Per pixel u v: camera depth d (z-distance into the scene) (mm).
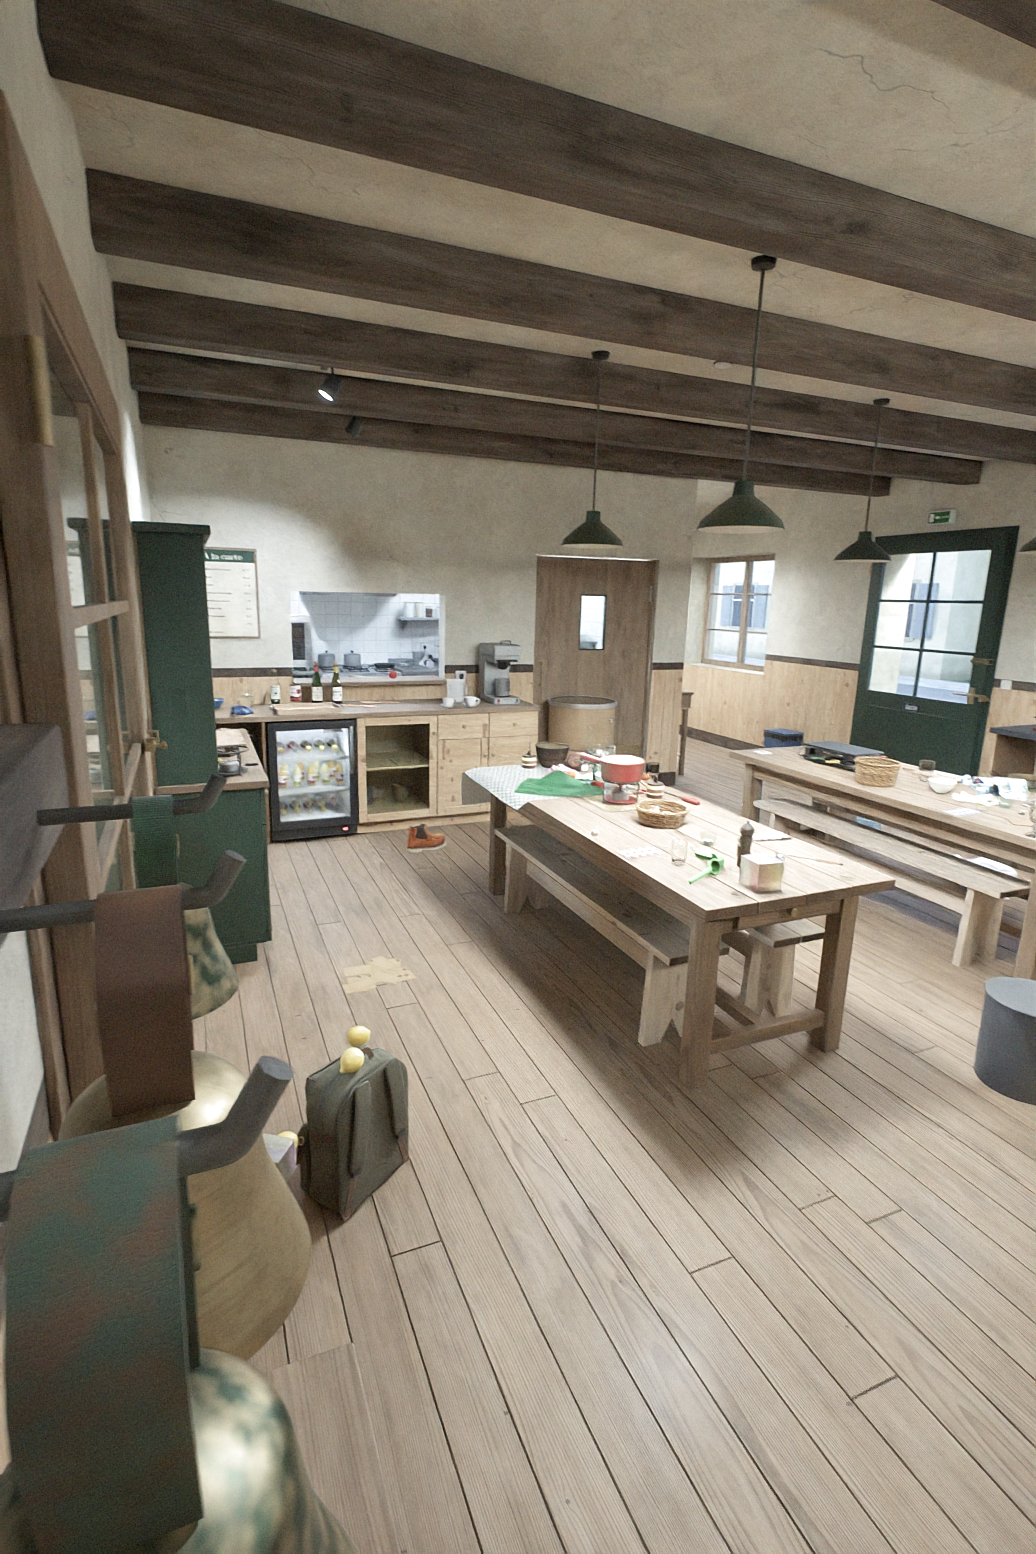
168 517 5132
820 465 5478
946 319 3113
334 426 4938
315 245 2395
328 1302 1879
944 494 6379
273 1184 505
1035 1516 1470
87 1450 213
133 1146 242
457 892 4513
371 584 5754
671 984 2982
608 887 3436
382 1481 877
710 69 1688
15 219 719
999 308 2553
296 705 5427
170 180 2196
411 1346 1774
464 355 3483
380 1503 855
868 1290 1947
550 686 6591
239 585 5381
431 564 5899
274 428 4804
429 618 9066
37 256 825
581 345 3534
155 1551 243
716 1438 1594
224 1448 271
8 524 768
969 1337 1827
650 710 6982
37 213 846
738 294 2910
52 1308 211
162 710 3215
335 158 2066
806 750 4938
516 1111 2596
